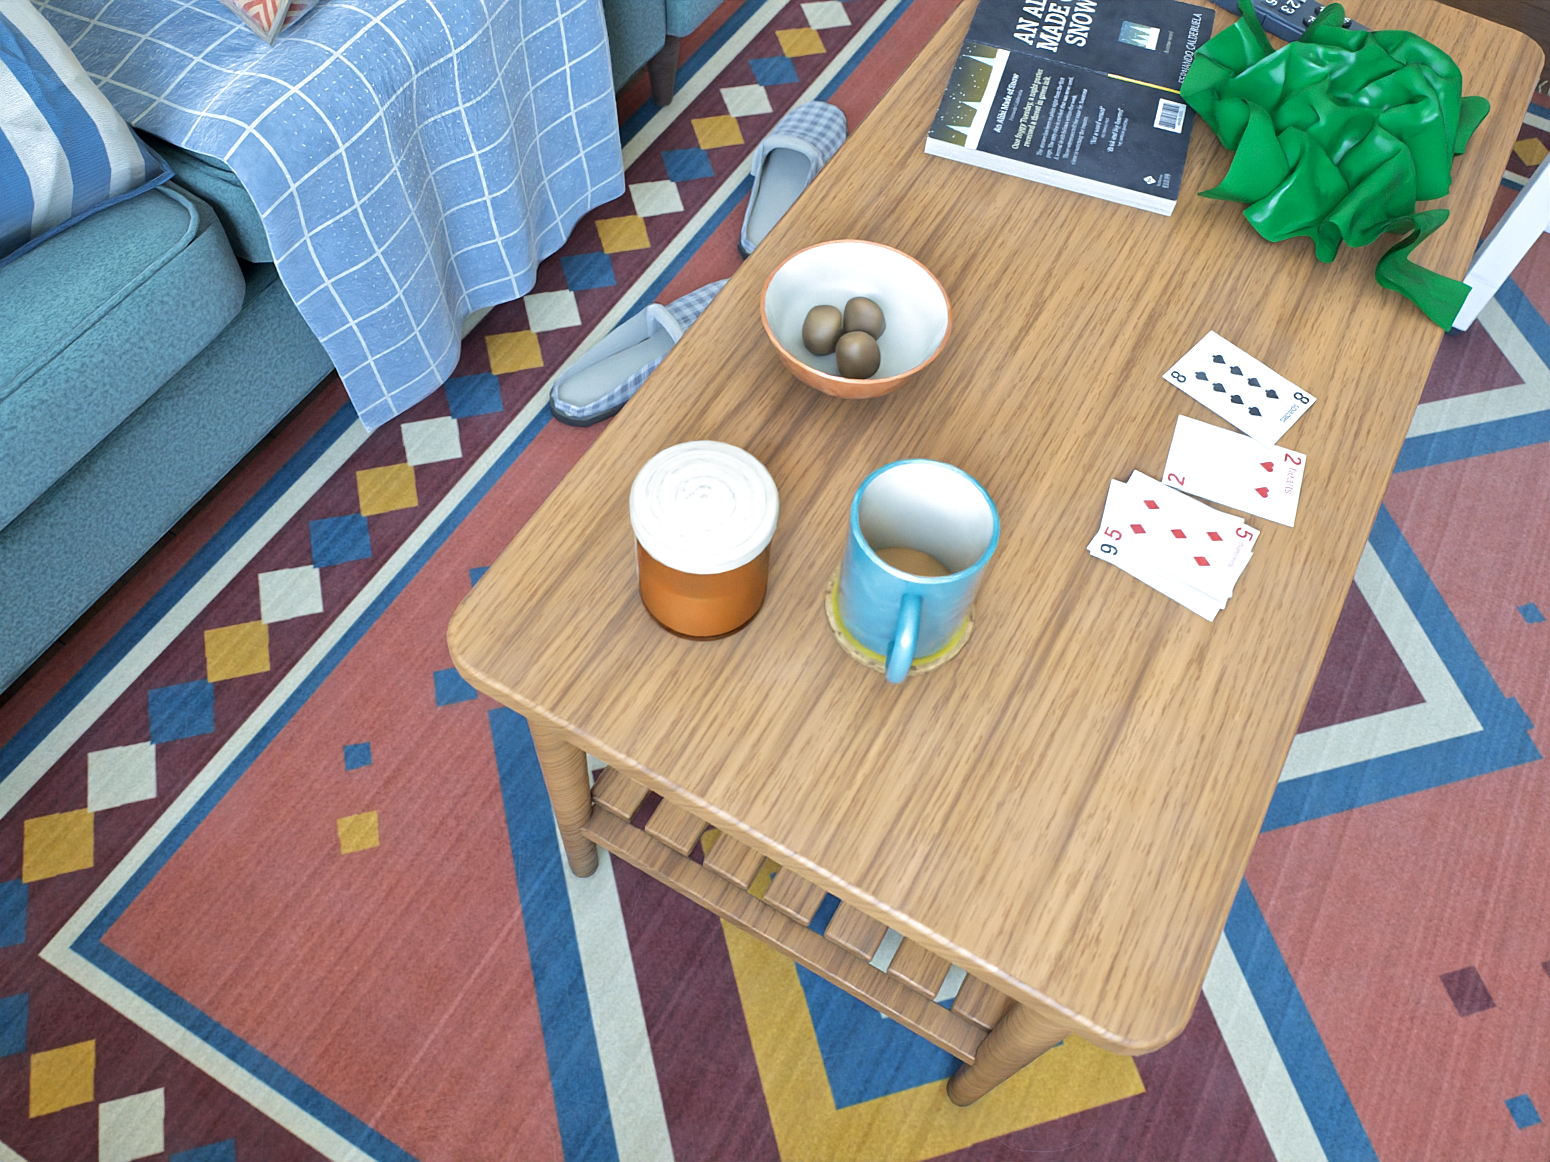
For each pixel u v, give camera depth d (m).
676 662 0.723
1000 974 0.642
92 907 1.064
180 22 0.988
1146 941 0.654
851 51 1.737
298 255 0.998
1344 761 1.209
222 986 1.037
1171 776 0.705
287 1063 1.009
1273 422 0.844
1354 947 1.113
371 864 1.098
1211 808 0.696
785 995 1.061
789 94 1.681
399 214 1.056
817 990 1.065
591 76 1.217
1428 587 1.322
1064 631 0.750
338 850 1.103
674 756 0.693
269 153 0.918
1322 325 0.897
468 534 1.284
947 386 0.846
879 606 0.681
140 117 0.935
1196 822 0.691
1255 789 0.704
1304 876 1.145
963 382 0.848
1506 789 1.204
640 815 1.137
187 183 0.962
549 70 1.179
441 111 1.068
